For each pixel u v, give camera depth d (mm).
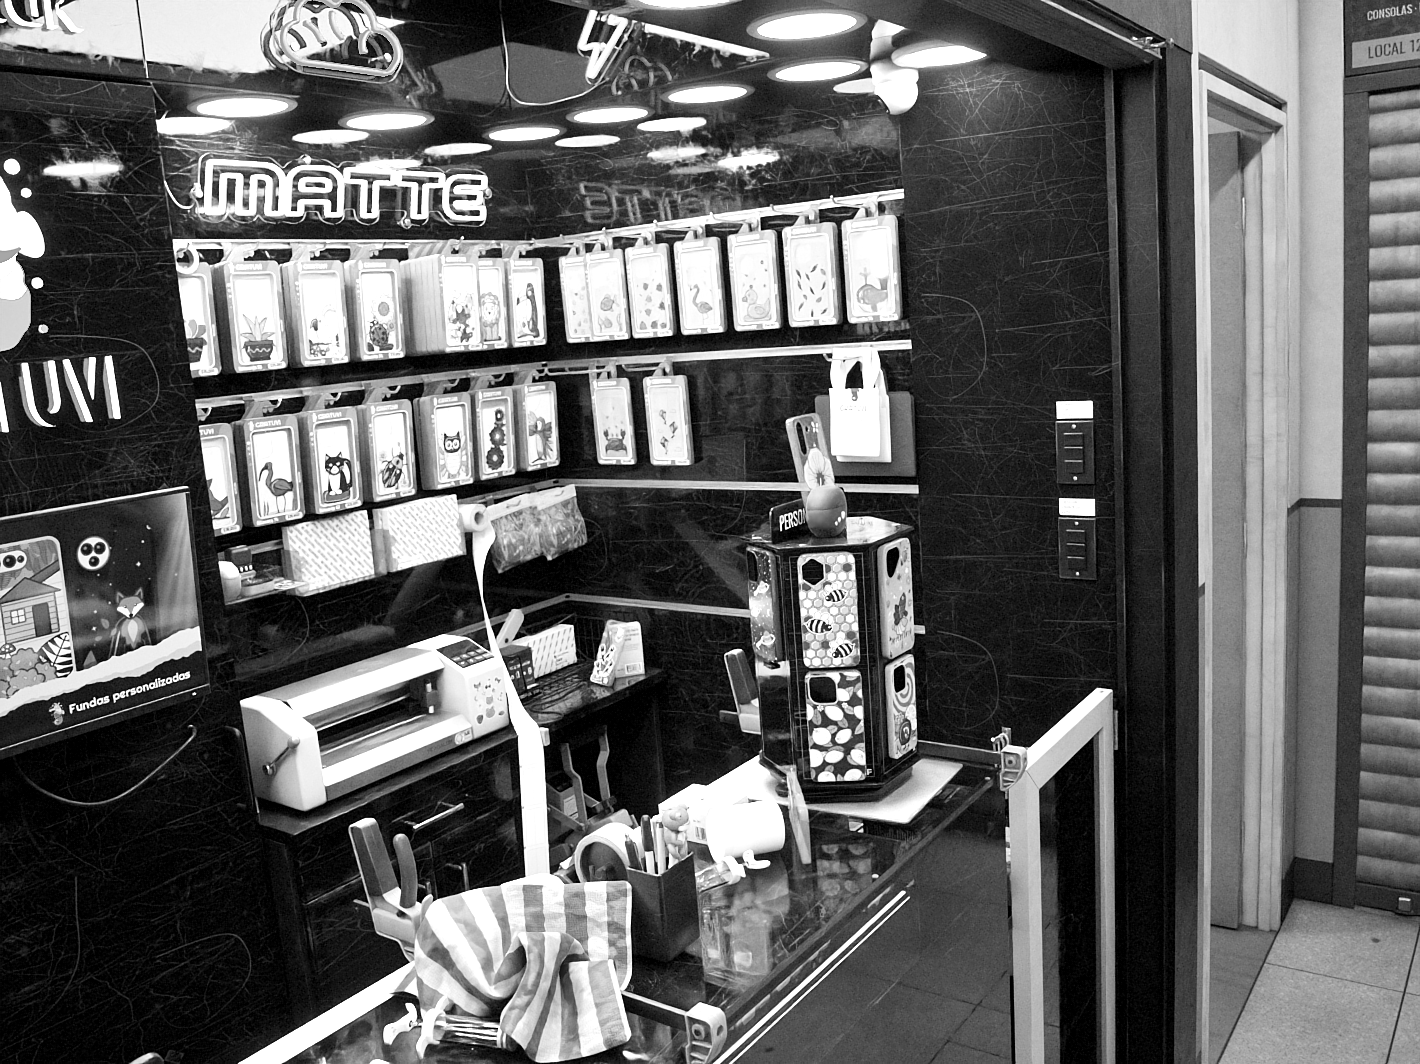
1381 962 2942
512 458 2783
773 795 1751
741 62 2175
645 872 1305
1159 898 2248
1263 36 2571
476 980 1192
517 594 2887
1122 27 1826
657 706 2914
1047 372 2211
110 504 1757
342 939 2158
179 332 1937
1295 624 3117
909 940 1619
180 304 1936
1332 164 2909
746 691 2006
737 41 1965
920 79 2244
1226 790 3099
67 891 1821
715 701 2816
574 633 3041
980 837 1762
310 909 2099
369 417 2438
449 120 2465
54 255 1768
